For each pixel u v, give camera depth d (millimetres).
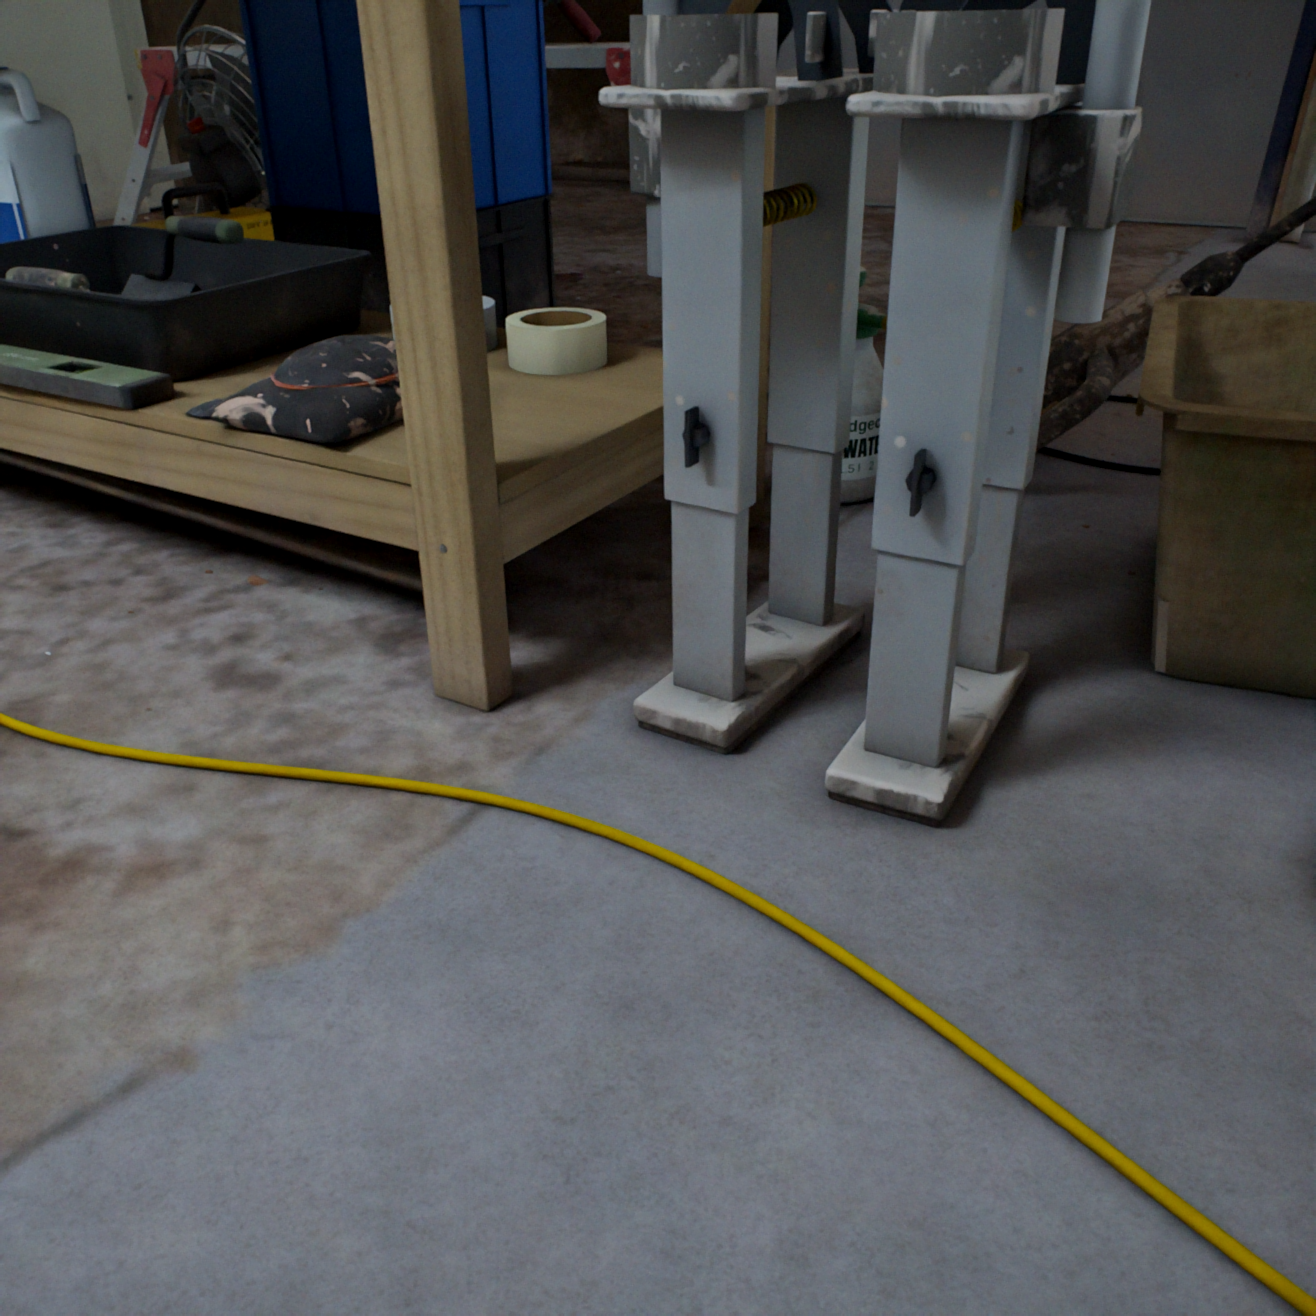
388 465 1089
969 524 856
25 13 3426
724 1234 628
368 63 884
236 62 2325
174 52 2833
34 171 1617
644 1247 622
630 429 1189
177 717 1097
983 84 701
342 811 964
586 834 933
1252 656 1092
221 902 868
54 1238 633
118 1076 728
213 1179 663
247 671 1172
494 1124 692
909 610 905
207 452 1212
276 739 1062
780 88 823
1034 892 865
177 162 3945
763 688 1067
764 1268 611
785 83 844
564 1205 644
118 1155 678
